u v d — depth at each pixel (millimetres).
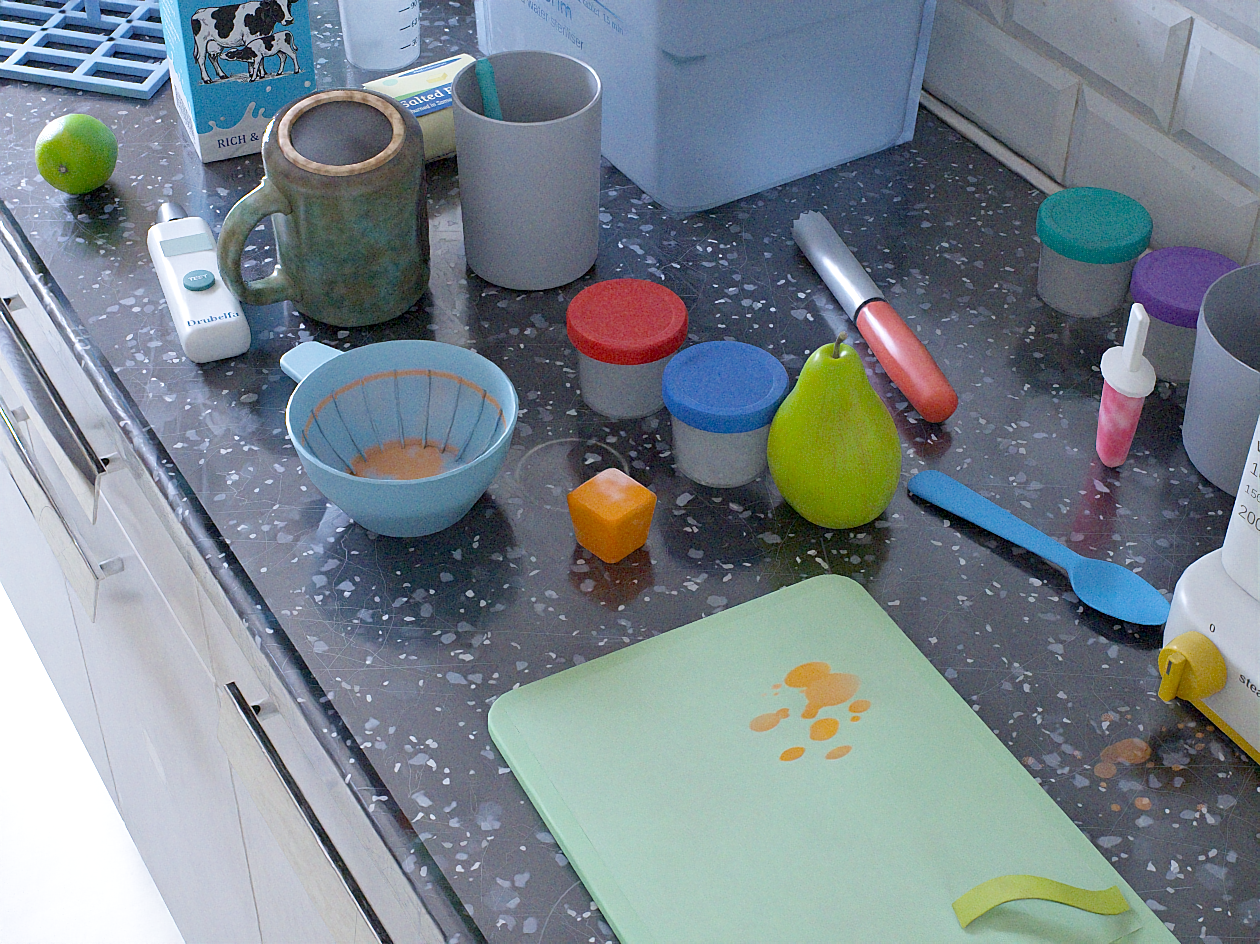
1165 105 1139
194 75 1222
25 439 1414
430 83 1263
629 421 1066
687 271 1176
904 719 889
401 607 955
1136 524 1006
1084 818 858
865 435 964
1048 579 974
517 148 1091
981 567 980
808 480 970
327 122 1078
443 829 850
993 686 918
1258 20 1052
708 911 807
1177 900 825
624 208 1228
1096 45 1170
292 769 1064
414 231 1100
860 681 907
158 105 1320
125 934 1902
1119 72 1160
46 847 1982
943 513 1011
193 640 1194
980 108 1287
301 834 970
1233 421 993
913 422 1068
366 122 1080
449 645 935
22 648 2194
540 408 1074
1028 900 813
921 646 938
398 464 1029
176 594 1192
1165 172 1154
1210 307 1031
